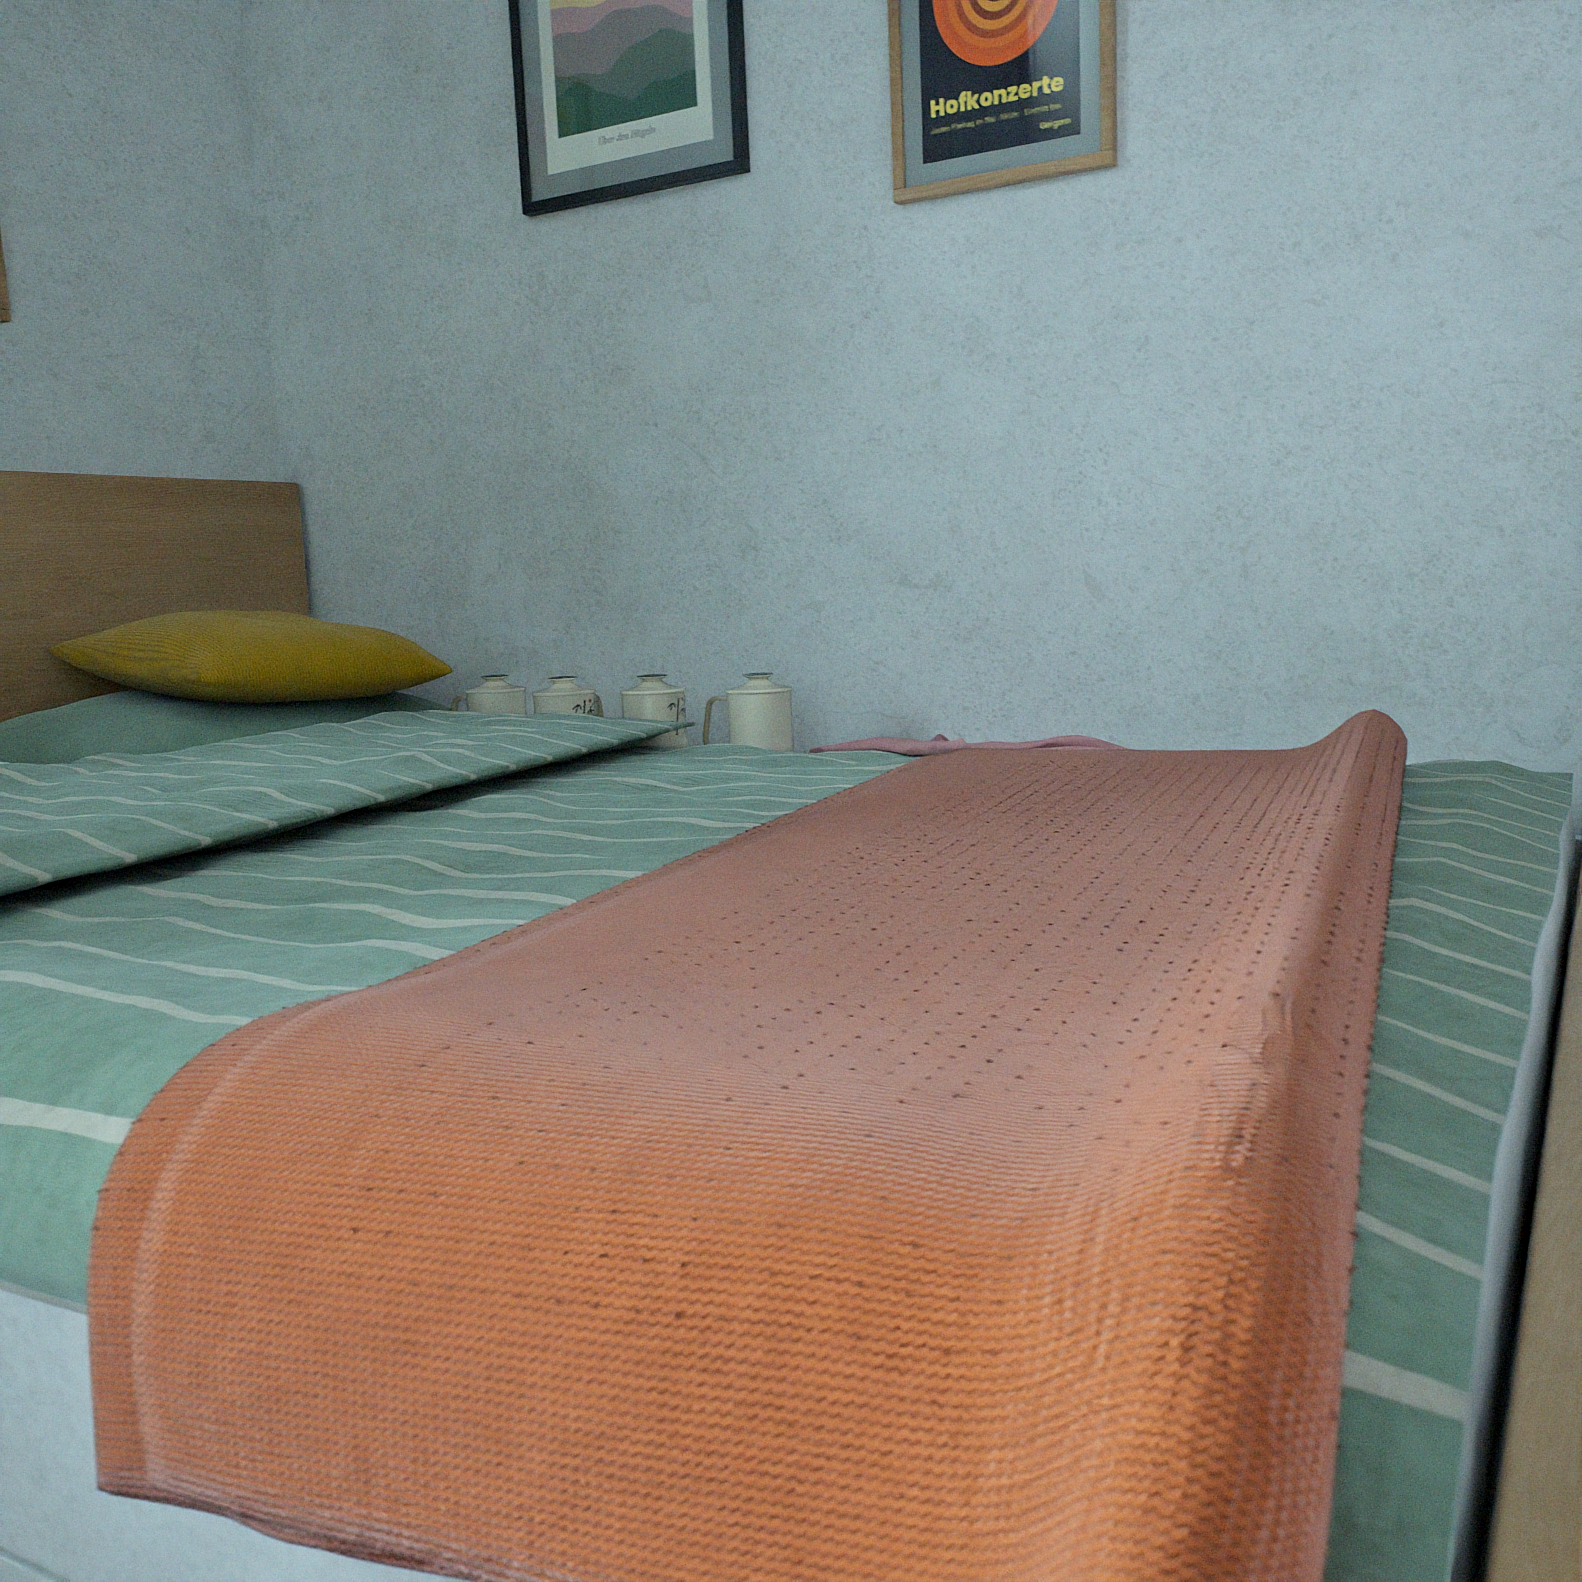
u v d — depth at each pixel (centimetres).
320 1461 53.1
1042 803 122.1
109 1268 60.2
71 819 119.0
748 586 216.2
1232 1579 35.4
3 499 209.6
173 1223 57.9
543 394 229.5
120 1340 59.8
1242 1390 37.9
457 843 121.3
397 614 252.0
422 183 235.0
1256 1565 35.9
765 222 205.8
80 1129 66.2
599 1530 47.2
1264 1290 39.5
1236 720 183.8
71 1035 72.5
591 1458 47.6
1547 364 161.1
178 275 240.2
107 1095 67.6
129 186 231.8
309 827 133.5
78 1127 66.3
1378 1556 39.2
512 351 231.2
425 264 237.2
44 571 215.5
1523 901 94.3
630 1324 47.8
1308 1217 41.7
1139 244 180.9
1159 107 177.2
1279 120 170.8
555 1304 49.2
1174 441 182.4
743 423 212.5
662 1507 46.2
